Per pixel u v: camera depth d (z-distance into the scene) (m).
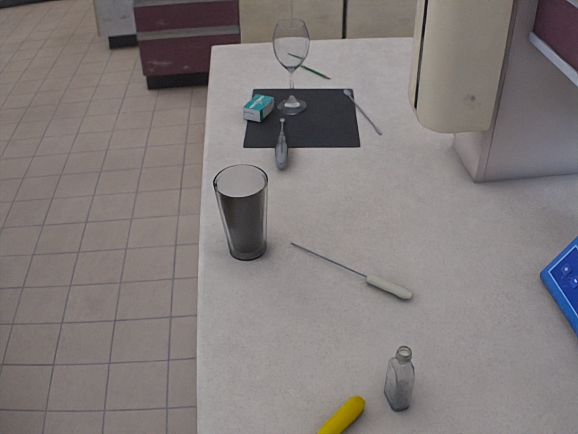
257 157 1.142
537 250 0.950
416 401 0.704
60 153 2.659
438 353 0.769
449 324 0.813
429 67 0.931
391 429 0.669
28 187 2.422
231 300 0.832
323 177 1.096
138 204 2.372
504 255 0.938
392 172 1.120
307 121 1.261
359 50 1.599
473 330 0.805
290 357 0.754
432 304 0.844
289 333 0.788
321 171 1.112
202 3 2.920
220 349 0.757
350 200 1.042
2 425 1.440
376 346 0.776
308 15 3.085
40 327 1.783
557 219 1.020
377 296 0.854
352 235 0.965
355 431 0.665
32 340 1.732
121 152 2.689
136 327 1.835
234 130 1.222
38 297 1.895
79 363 1.685
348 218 1.001
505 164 1.089
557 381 0.730
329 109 1.309
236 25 3.052
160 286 1.999
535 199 1.067
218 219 0.981
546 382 0.729
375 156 1.163
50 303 1.879
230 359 0.744
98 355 1.721
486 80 0.940
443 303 0.847
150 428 1.525
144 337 1.804
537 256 0.937
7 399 1.522
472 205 1.045
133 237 2.202
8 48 3.752
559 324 0.815
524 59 0.953
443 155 1.177
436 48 0.903
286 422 0.670
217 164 1.116
